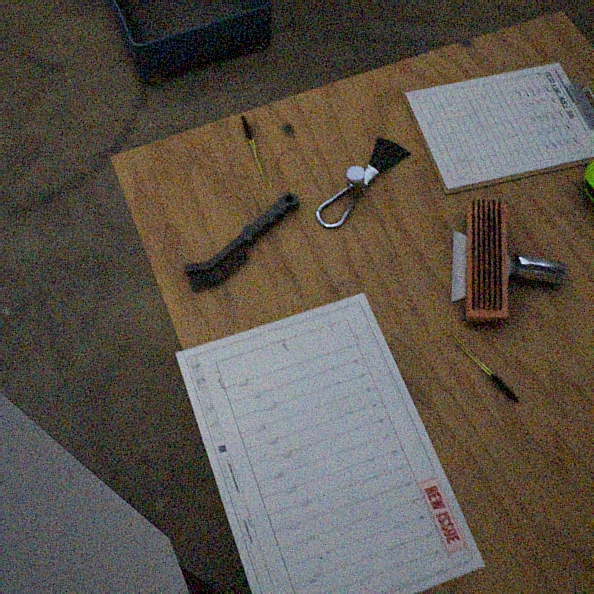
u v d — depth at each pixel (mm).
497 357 1039
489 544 927
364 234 1132
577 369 1027
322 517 947
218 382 1031
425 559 921
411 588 906
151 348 1919
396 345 1051
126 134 2230
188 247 1130
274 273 1107
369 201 1159
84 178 2162
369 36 2383
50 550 328
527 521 938
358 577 913
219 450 989
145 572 585
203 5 2401
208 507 1737
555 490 954
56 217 2105
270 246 1127
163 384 1875
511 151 1190
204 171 1192
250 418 1008
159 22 2372
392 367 1035
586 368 1028
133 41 2157
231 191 1173
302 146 1209
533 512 943
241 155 1204
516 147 1193
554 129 1208
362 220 1144
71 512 405
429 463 974
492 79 1258
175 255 1124
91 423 1834
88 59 2370
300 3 2458
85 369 1898
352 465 975
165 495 1751
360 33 2390
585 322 1059
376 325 1064
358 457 980
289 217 1149
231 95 2286
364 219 1144
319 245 1126
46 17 2462
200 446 1802
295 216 1150
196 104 2274
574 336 1049
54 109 2281
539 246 1116
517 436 988
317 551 928
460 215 1143
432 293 1085
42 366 1904
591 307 1069
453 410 1006
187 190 1176
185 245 1132
